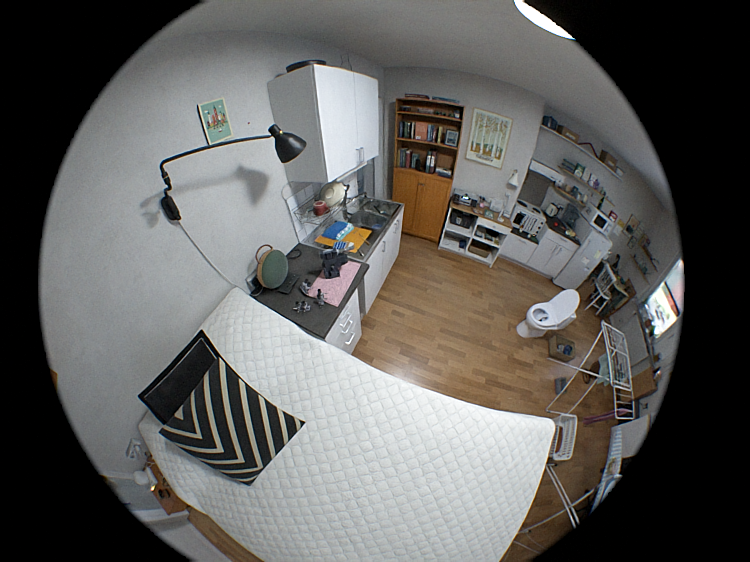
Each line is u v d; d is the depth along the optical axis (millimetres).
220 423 380
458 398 1418
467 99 1280
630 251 974
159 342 579
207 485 334
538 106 843
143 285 472
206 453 313
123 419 270
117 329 345
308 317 1031
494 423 520
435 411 604
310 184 1328
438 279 2336
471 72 970
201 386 401
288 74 529
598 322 1530
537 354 1529
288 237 1347
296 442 550
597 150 735
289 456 507
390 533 281
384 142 2190
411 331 1909
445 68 1072
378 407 641
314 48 614
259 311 848
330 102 702
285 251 1369
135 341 441
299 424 572
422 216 2540
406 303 2133
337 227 1522
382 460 502
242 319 783
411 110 1685
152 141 290
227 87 429
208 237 758
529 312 1539
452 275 2369
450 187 2021
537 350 1560
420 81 1341
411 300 2156
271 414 509
